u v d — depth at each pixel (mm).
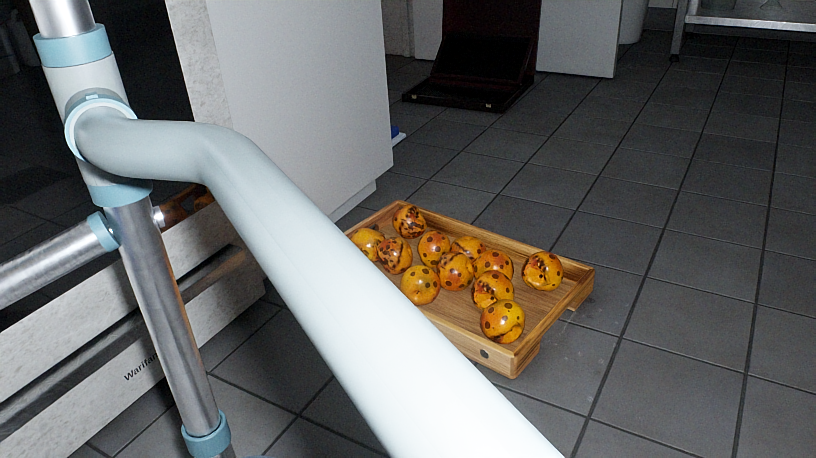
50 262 422
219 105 919
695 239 1289
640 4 2515
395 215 1318
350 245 213
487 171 1628
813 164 1553
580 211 1422
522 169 1625
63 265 427
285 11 1053
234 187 260
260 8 1000
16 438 756
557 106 2014
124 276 836
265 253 223
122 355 875
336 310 182
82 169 411
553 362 1004
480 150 1746
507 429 137
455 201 1496
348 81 1261
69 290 768
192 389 528
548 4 2189
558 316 1048
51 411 792
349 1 1203
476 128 1890
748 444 841
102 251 439
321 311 186
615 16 2095
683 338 1033
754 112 1875
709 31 2683
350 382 168
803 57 2327
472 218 1421
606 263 1235
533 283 1135
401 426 148
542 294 1148
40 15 359
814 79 2106
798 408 888
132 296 856
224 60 958
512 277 1157
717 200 1425
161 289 472
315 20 1127
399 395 152
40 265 420
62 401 804
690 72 2240
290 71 1099
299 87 1131
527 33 2185
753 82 2111
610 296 1142
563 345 1037
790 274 1165
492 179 1586
